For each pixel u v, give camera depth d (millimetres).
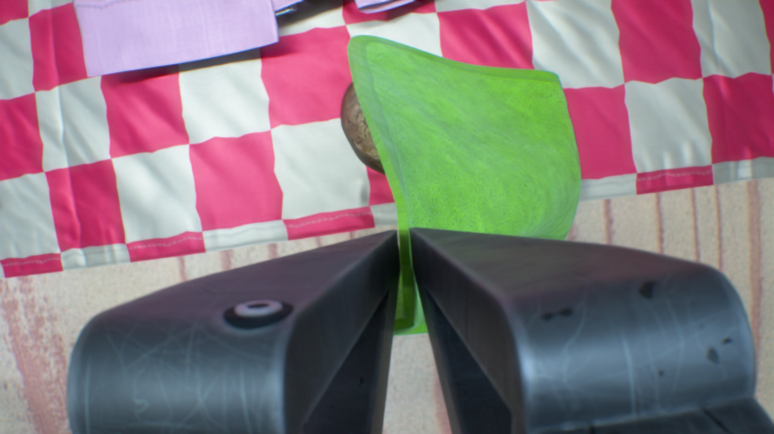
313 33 238
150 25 220
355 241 93
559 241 66
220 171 247
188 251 252
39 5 240
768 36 228
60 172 250
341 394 79
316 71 240
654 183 239
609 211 243
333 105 241
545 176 195
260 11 217
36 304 260
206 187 248
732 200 239
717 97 233
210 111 244
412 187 135
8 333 263
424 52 226
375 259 82
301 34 238
